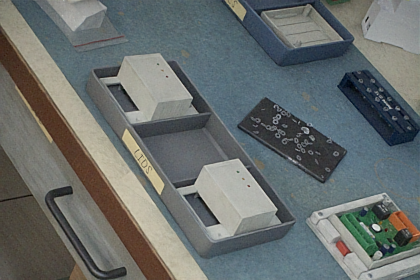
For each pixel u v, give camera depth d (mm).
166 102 1027
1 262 2049
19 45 1080
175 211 974
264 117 1144
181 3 1251
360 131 1206
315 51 1253
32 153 1147
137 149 1004
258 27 1244
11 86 1153
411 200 1149
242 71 1200
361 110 1232
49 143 1113
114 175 997
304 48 1230
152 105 1028
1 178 2209
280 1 1336
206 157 1060
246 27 1262
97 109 1053
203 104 1086
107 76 1067
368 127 1218
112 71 1066
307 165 1113
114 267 1059
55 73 1071
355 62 1309
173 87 1048
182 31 1210
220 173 981
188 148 1059
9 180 2214
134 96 1051
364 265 1015
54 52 1091
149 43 1168
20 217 2151
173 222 979
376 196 1101
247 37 1255
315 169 1113
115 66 1064
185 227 967
